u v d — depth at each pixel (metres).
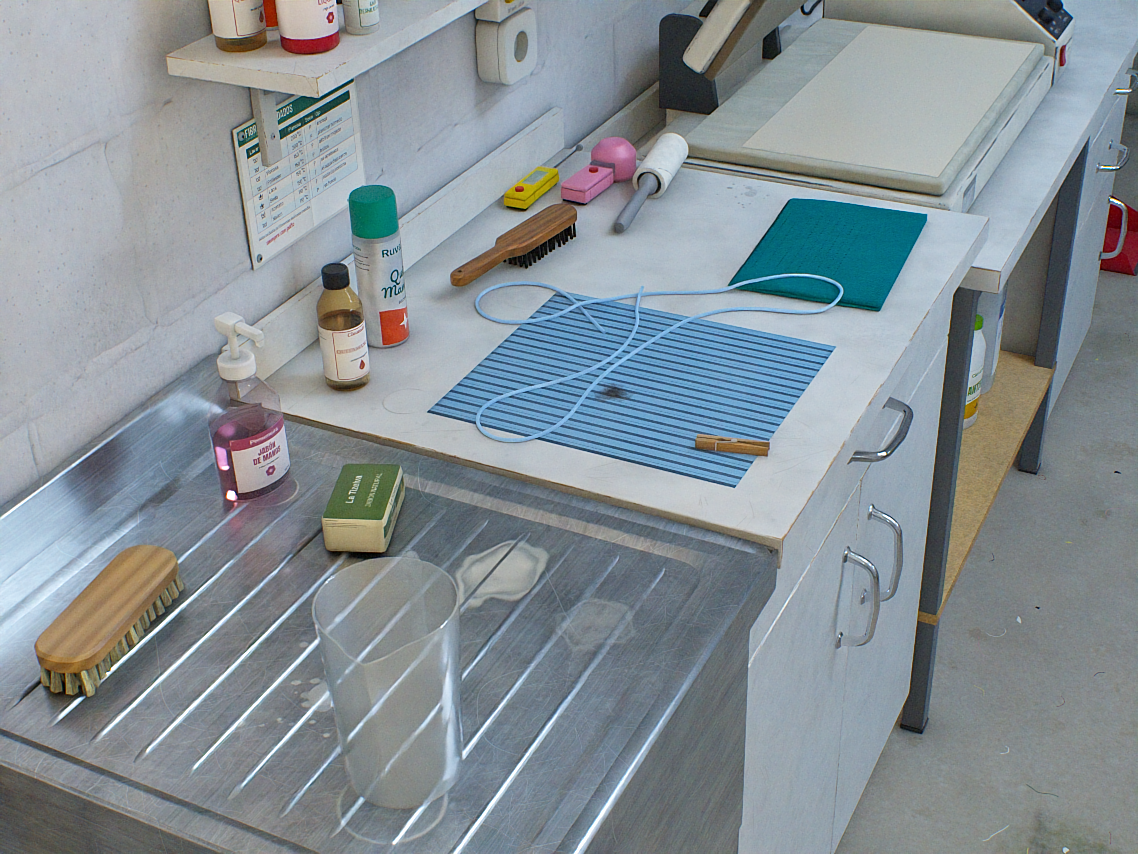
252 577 1.397
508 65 1.962
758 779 1.666
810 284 1.814
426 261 1.919
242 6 1.409
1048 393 2.984
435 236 1.944
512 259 1.913
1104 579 2.792
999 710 2.513
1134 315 3.626
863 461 1.709
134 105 1.432
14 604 1.363
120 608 1.300
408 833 1.131
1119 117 3.078
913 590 2.258
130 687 1.275
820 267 1.854
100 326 1.456
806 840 1.959
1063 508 2.981
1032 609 2.727
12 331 1.355
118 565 1.351
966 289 2.064
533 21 1.996
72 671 1.252
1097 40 2.790
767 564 1.382
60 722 1.242
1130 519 2.944
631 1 2.357
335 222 1.770
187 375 1.575
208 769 1.192
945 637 2.671
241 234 1.618
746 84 2.380
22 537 1.399
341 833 1.133
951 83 2.355
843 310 1.778
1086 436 3.193
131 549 1.370
